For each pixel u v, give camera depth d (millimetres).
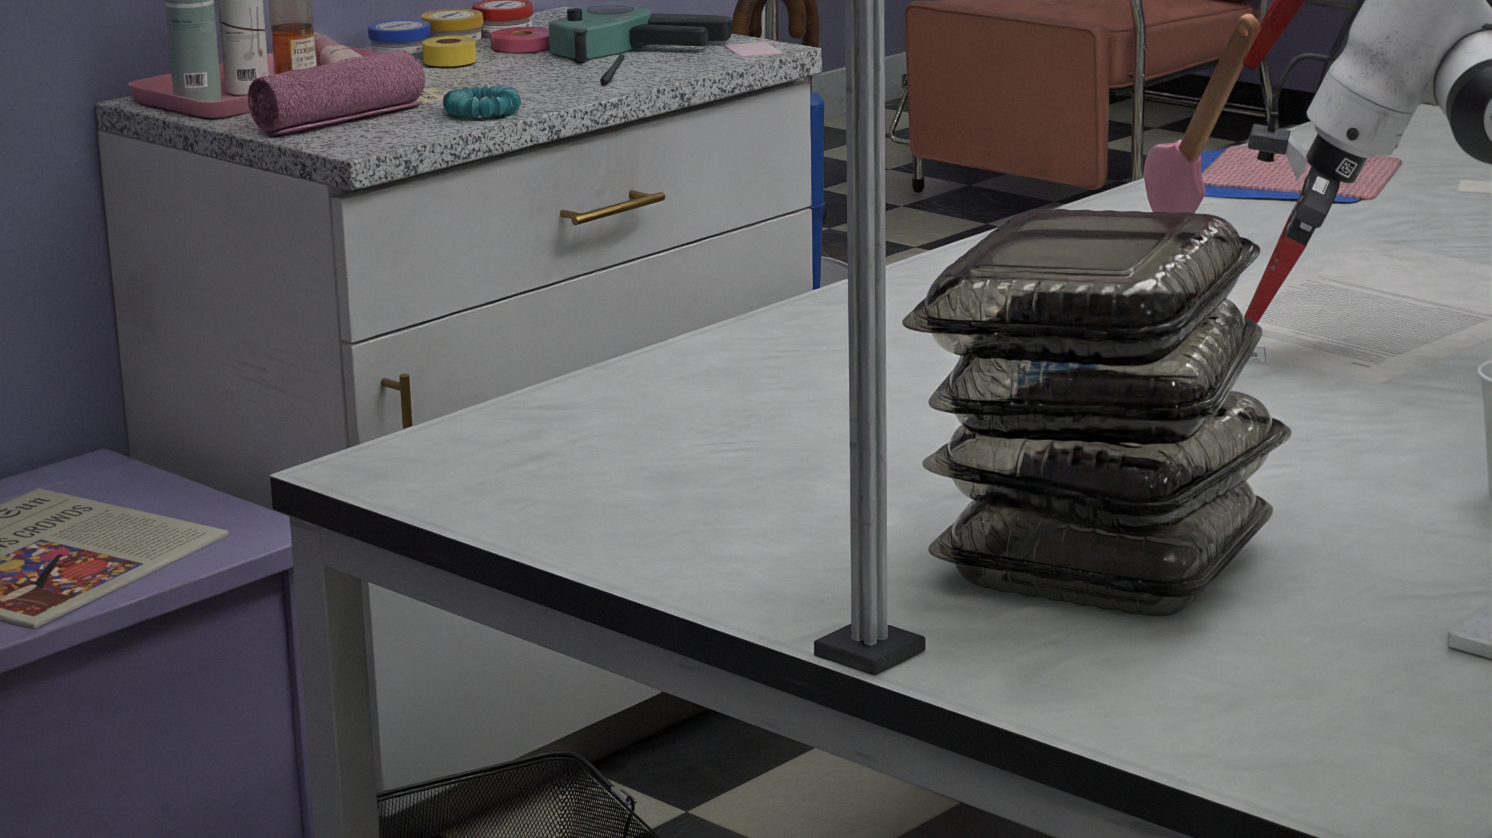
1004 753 1941
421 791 3065
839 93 6898
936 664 2041
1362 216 3197
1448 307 2853
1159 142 6558
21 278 3183
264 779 3052
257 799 3050
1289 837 1791
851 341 1981
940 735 1979
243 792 3034
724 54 3382
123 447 3337
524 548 2276
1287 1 2118
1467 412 2545
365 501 2388
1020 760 1933
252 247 3059
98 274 3259
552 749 3441
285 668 3040
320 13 3417
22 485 3162
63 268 3222
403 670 3138
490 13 3488
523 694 3288
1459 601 2131
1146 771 1868
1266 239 3113
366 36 3478
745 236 3406
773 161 3415
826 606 2148
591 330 3244
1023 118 5793
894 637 2059
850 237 1956
